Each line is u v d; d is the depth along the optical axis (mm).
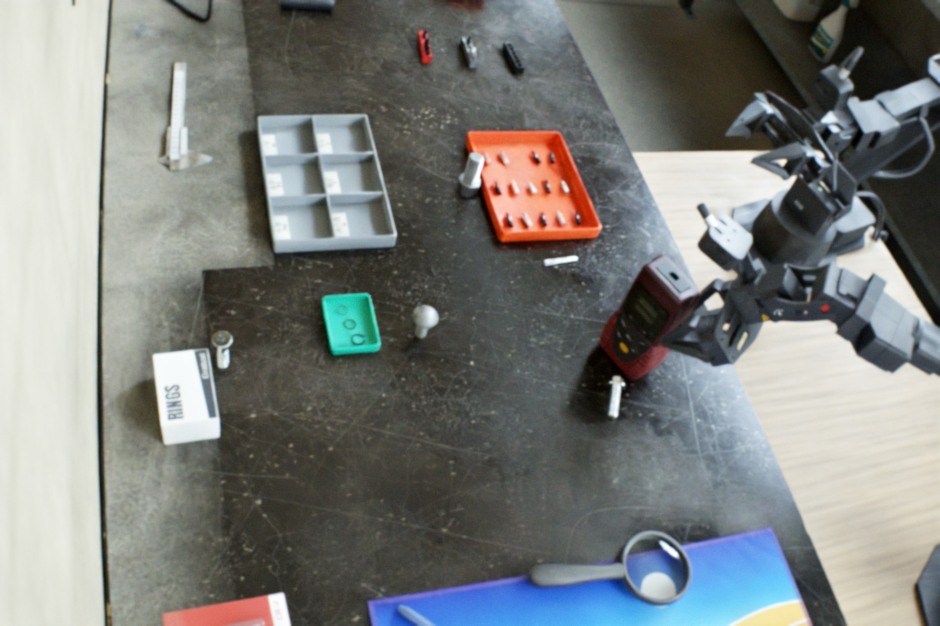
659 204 1502
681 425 1081
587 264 1213
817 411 1297
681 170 1572
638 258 1241
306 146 1236
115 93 1230
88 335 912
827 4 3193
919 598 1128
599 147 1373
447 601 883
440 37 1465
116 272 1044
